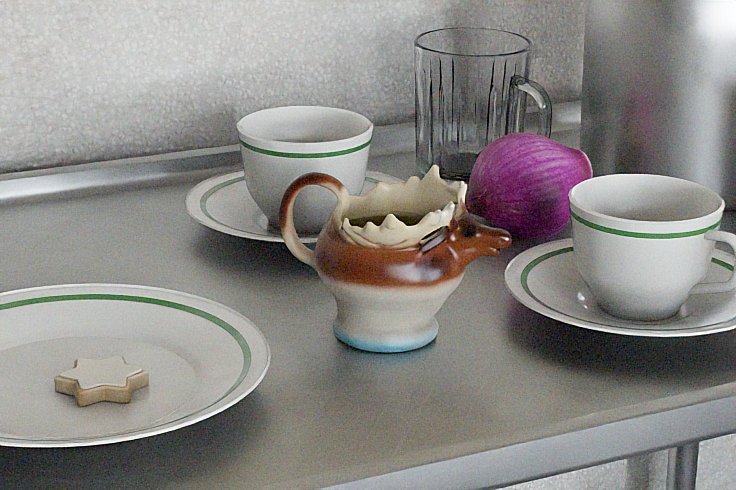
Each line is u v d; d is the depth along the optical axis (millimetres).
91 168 1124
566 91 1341
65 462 773
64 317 901
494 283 985
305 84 1236
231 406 829
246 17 1198
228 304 950
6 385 837
